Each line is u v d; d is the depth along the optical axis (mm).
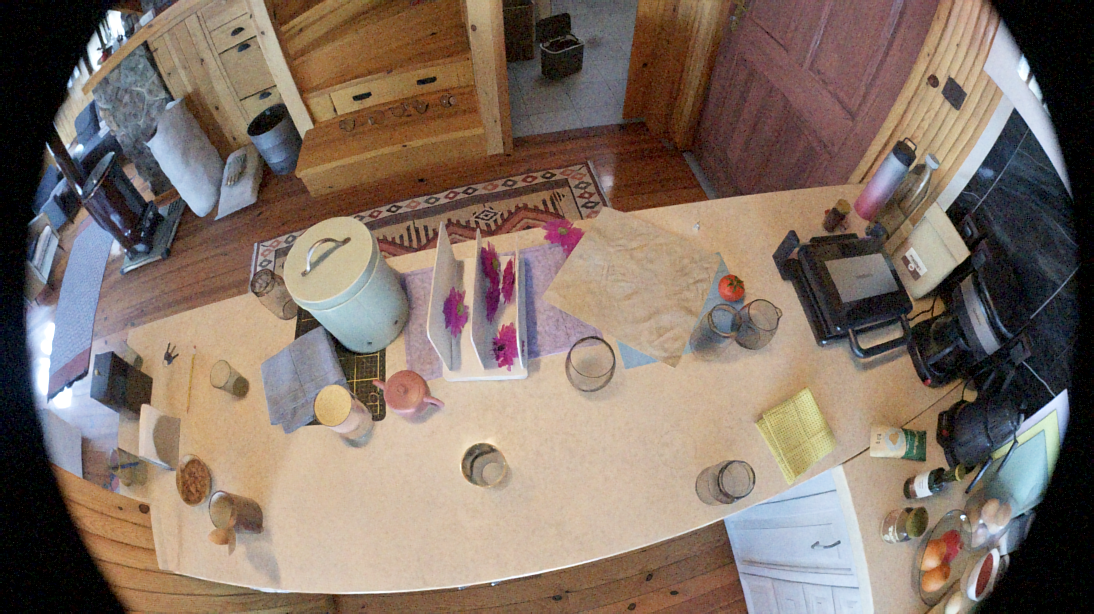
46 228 1731
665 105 2253
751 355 799
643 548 1382
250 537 597
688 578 1314
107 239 2154
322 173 2088
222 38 1614
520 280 861
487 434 728
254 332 814
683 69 2066
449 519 652
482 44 1723
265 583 554
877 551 577
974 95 556
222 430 700
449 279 799
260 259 1996
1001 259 561
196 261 2006
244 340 804
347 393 646
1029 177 442
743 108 1748
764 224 964
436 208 2139
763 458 698
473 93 2285
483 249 791
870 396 745
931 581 459
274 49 1662
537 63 2845
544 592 1303
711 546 1372
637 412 748
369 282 661
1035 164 405
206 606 580
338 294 614
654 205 2160
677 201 2179
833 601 684
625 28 3188
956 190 737
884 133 943
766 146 1664
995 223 611
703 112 2111
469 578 602
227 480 648
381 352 797
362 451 704
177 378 747
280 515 629
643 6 1815
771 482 675
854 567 628
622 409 751
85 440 1336
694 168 2300
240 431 703
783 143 1546
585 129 2453
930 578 467
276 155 2170
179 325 816
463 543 632
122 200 1633
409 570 603
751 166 1820
